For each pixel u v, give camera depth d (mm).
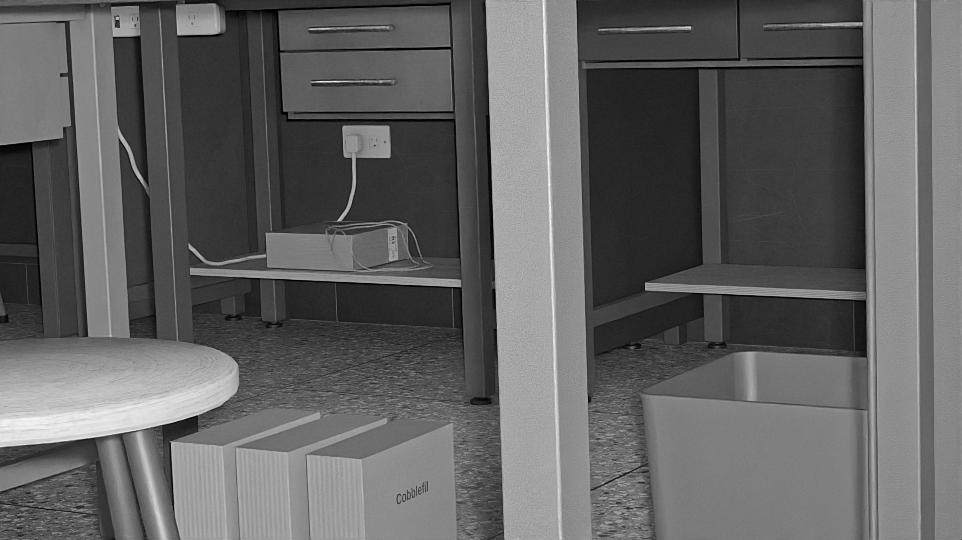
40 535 2904
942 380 1642
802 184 4120
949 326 1634
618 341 3893
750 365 2292
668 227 4062
